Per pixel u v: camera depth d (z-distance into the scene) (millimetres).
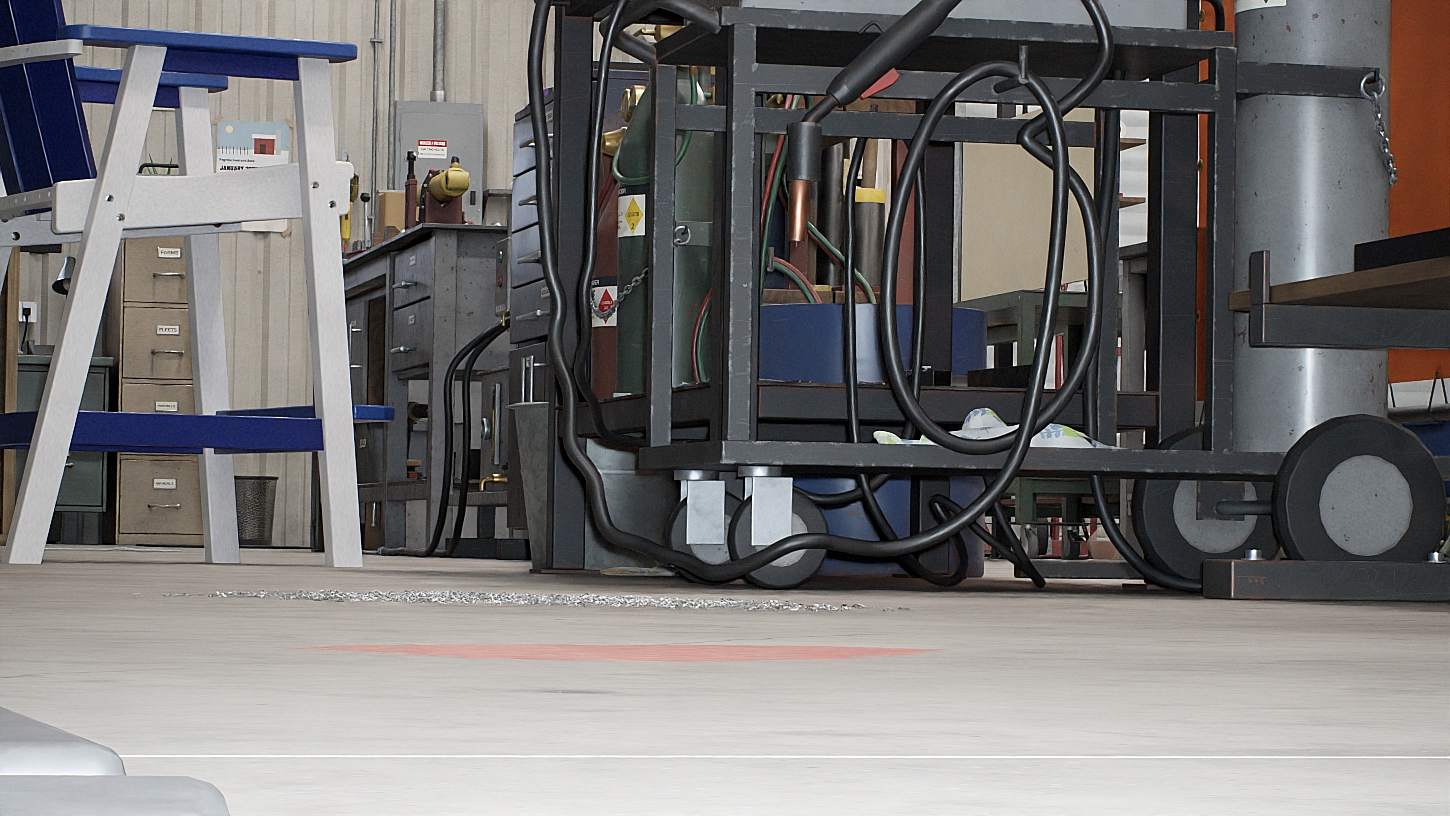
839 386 4543
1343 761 901
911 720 1078
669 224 4301
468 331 9776
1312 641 2084
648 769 828
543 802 720
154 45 5908
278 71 6040
